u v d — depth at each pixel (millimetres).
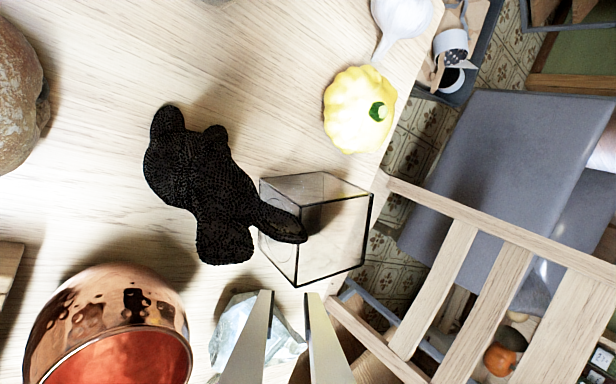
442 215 1150
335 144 309
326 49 301
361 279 1695
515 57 1874
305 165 329
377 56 326
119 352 257
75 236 232
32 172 208
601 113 916
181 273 288
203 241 159
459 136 1207
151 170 207
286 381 419
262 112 284
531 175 988
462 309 1950
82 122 214
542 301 1151
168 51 230
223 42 248
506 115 1106
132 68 221
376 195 857
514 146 1051
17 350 234
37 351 174
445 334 1762
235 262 150
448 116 1684
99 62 210
